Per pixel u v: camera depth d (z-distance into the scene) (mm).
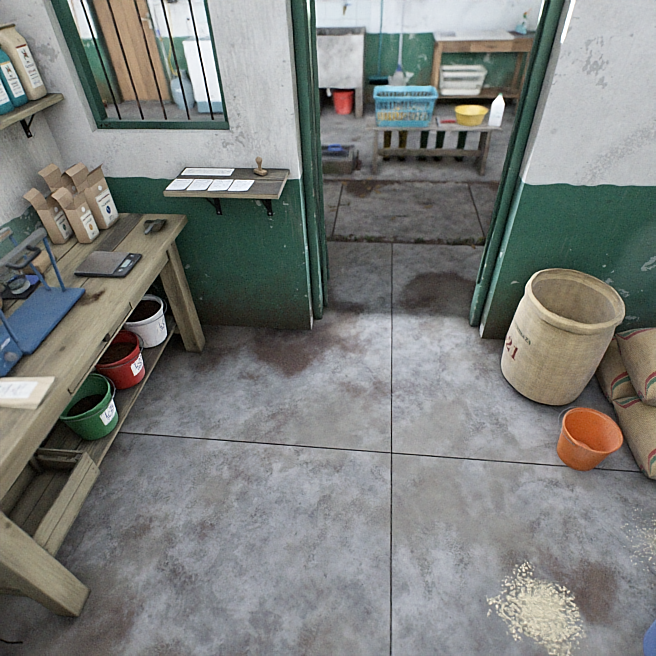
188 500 1860
